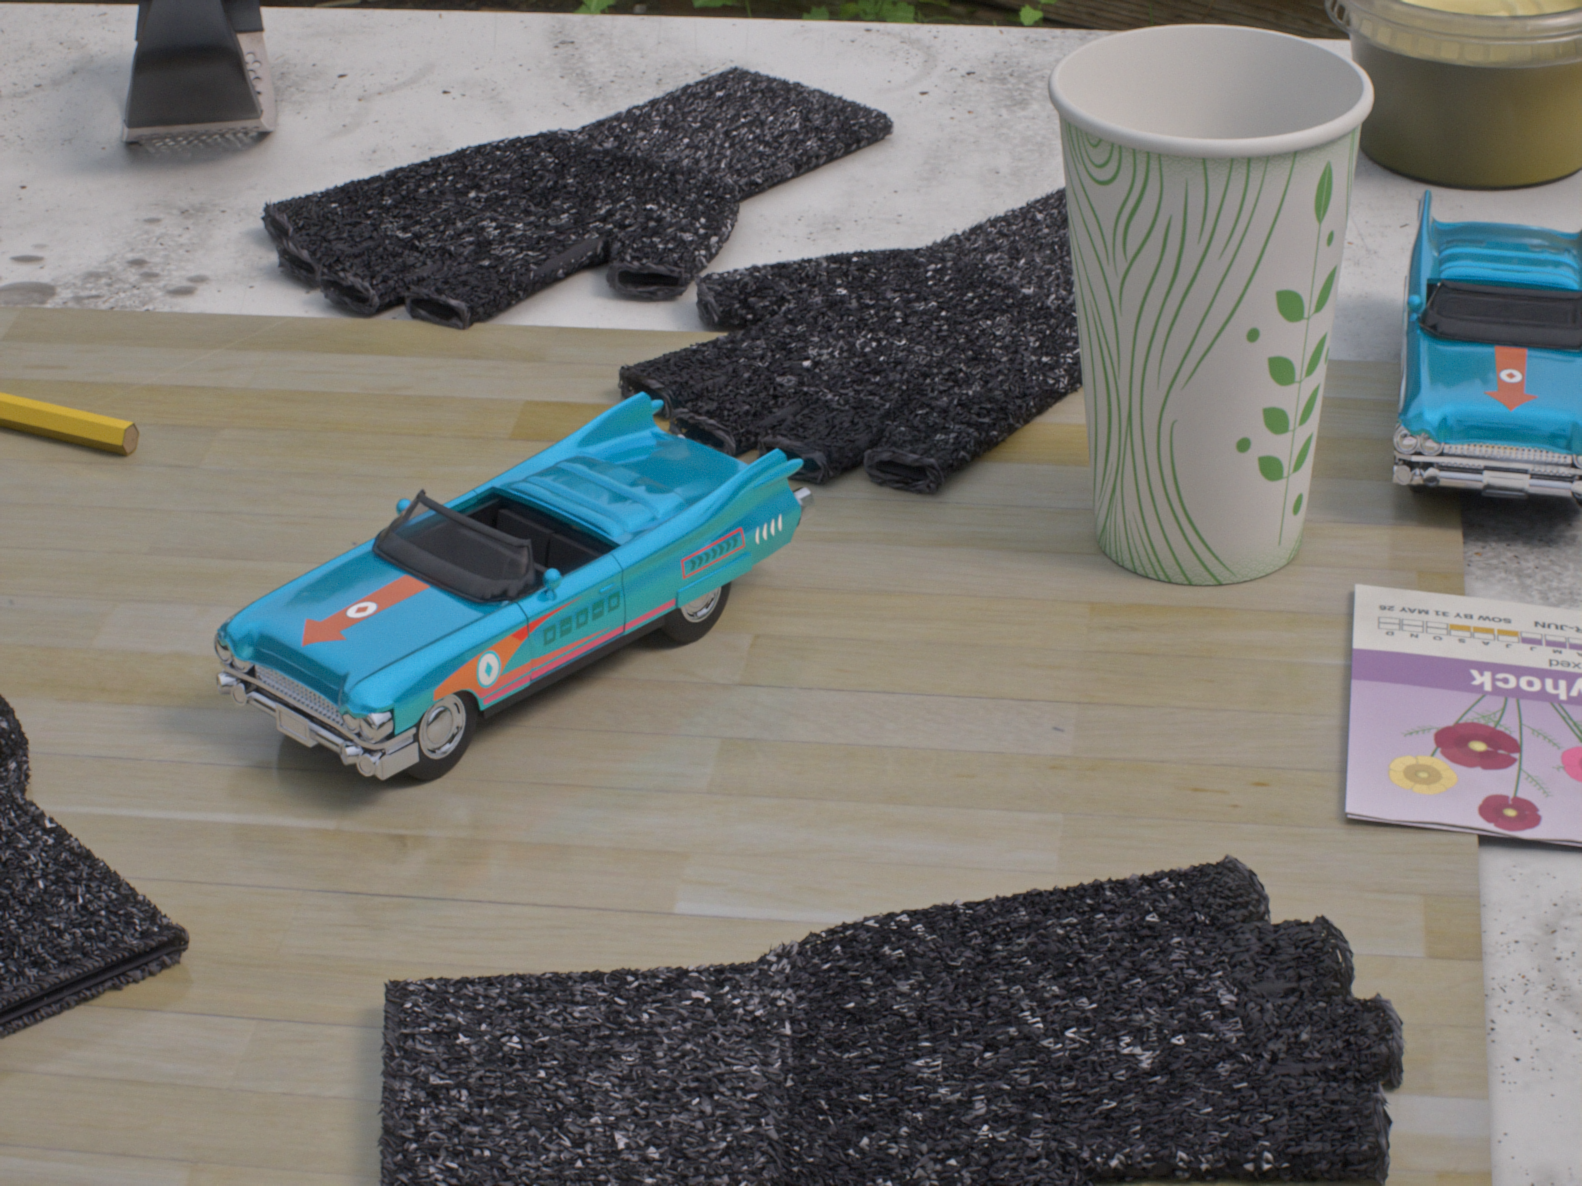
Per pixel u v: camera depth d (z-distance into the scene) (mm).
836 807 848
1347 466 993
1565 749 865
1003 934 787
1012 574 944
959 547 957
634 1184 716
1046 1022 760
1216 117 952
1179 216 889
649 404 951
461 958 798
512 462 1004
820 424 1000
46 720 889
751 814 846
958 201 1165
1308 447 934
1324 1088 735
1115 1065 747
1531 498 983
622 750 872
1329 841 831
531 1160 721
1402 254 1124
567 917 811
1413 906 808
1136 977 771
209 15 1174
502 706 866
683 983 773
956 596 934
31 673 909
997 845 833
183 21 1173
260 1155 738
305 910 815
